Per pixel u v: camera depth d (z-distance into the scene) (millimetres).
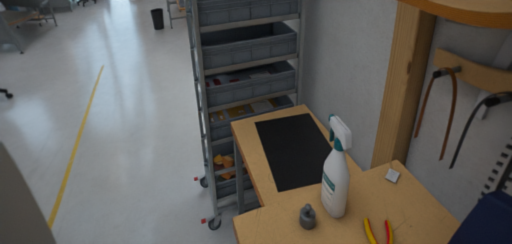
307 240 795
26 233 449
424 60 968
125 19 6792
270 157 1346
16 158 2687
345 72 1489
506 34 749
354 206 884
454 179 934
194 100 3487
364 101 1372
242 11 1482
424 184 1071
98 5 8458
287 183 1209
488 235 594
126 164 2579
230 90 1634
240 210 1824
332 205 835
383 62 1206
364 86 1355
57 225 2038
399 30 975
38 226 480
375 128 1321
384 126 1128
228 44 1516
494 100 659
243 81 1632
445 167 964
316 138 1453
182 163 2570
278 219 855
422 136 1052
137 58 4673
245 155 1367
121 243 1921
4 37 5001
